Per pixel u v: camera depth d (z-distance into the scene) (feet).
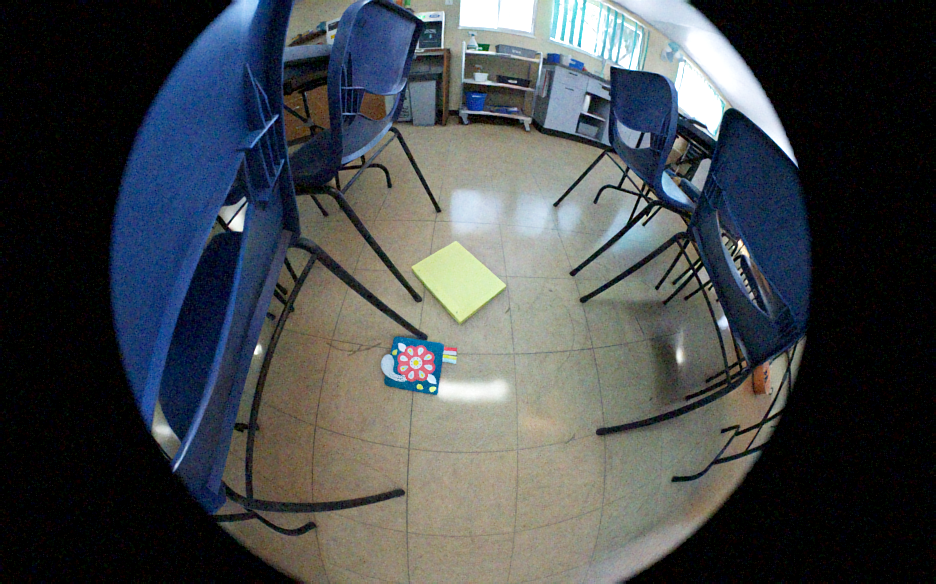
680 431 1.199
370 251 2.821
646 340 2.098
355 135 1.275
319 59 0.643
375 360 1.951
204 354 0.477
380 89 1.200
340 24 0.462
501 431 1.588
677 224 4.052
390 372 1.822
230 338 0.394
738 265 3.445
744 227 0.478
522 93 6.681
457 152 4.952
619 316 2.333
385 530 0.833
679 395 1.532
